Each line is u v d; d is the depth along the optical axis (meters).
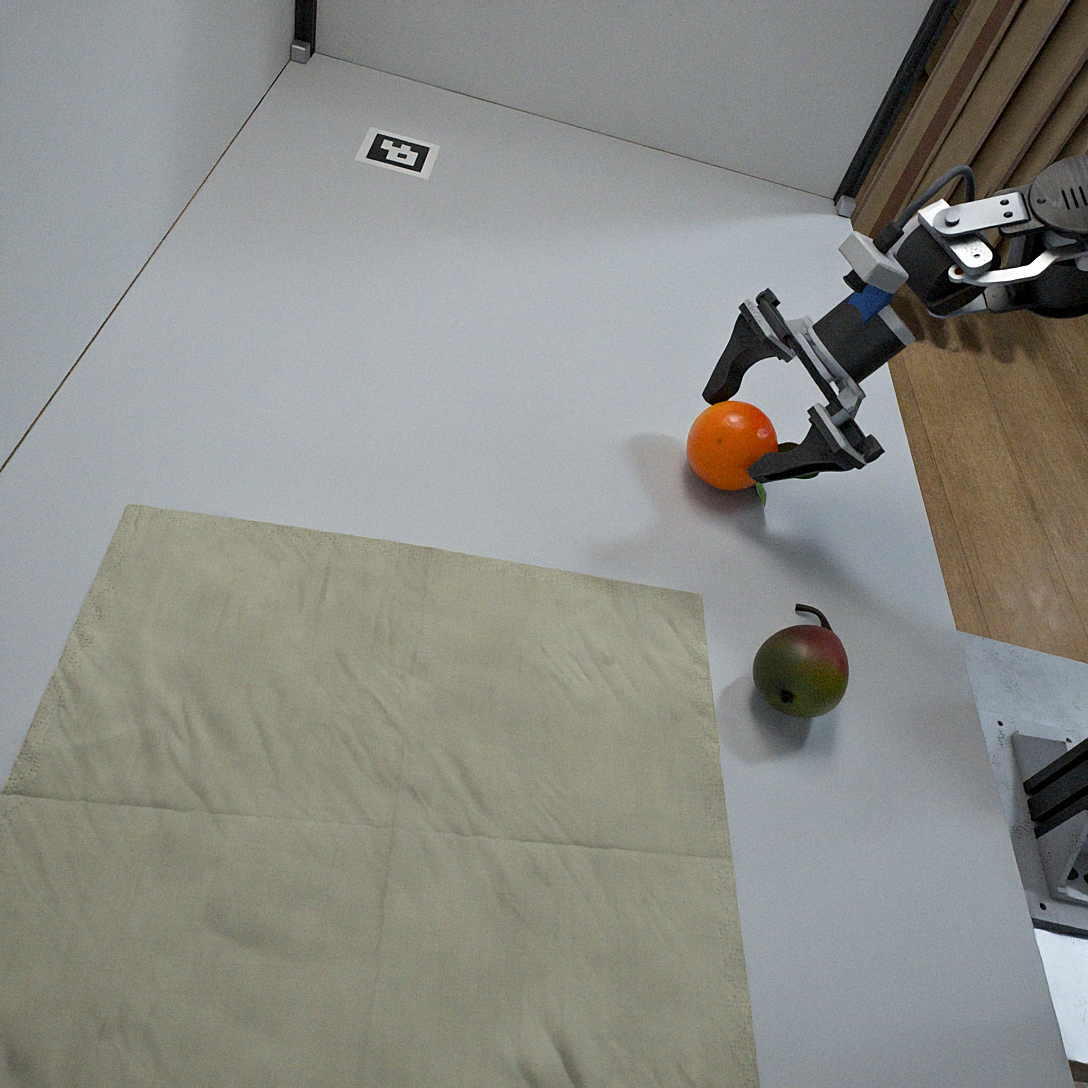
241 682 0.541
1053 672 1.043
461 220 0.922
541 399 0.774
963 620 1.750
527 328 0.833
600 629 0.631
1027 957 0.551
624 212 1.013
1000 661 1.034
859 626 0.694
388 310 0.801
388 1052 0.437
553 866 0.515
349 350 0.755
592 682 0.601
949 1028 0.511
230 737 0.518
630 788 0.558
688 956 0.501
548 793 0.543
